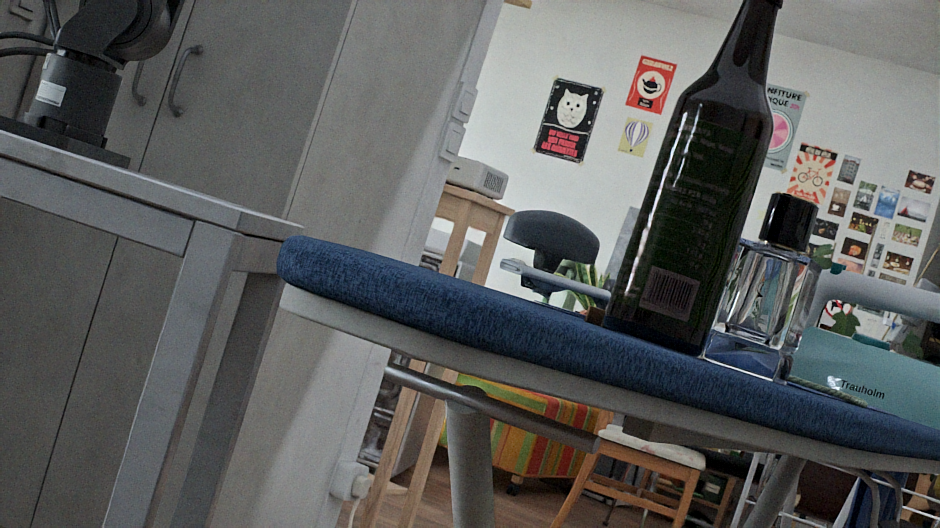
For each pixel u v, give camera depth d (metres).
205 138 3.123
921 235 7.822
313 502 3.461
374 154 3.276
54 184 1.096
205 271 1.091
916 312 1.611
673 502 6.252
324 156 3.107
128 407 3.111
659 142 8.419
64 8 3.308
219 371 1.360
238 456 3.132
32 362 3.218
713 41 8.375
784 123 8.168
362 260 0.690
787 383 1.033
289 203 3.043
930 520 8.461
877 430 0.926
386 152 3.318
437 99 3.448
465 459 0.856
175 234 1.094
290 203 3.046
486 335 0.676
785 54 8.214
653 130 8.440
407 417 3.767
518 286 8.619
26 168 1.097
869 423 0.911
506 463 6.990
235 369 1.360
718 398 0.787
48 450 3.174
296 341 3.209
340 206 3.214
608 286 1.115
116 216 1.095
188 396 1.102
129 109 3.205
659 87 8.457
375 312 0.687
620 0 8.609
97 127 1.234
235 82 3.113
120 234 1.095
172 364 1.091
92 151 1.219
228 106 3.112
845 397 1.160
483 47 3.558
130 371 3.120
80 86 1.217
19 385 3.224
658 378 0.753
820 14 7.466
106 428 3.126
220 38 3.141
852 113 8.038
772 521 1.418
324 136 3.086
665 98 8.436
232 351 1.360
